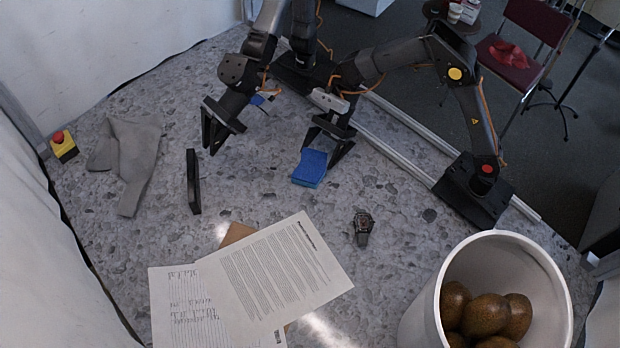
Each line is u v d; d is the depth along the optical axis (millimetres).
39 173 791
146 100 1025
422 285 736
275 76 1068
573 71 2583
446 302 545
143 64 1077
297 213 827
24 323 275
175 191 845
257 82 749
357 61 730
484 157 732
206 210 820
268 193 855
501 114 2135
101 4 824
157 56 1105
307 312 694
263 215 821
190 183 790
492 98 2221
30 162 750
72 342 348
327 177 889
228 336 654
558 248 789
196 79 1083
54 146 844
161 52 1113
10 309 265
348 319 691
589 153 2000
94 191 831
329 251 774
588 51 2858
